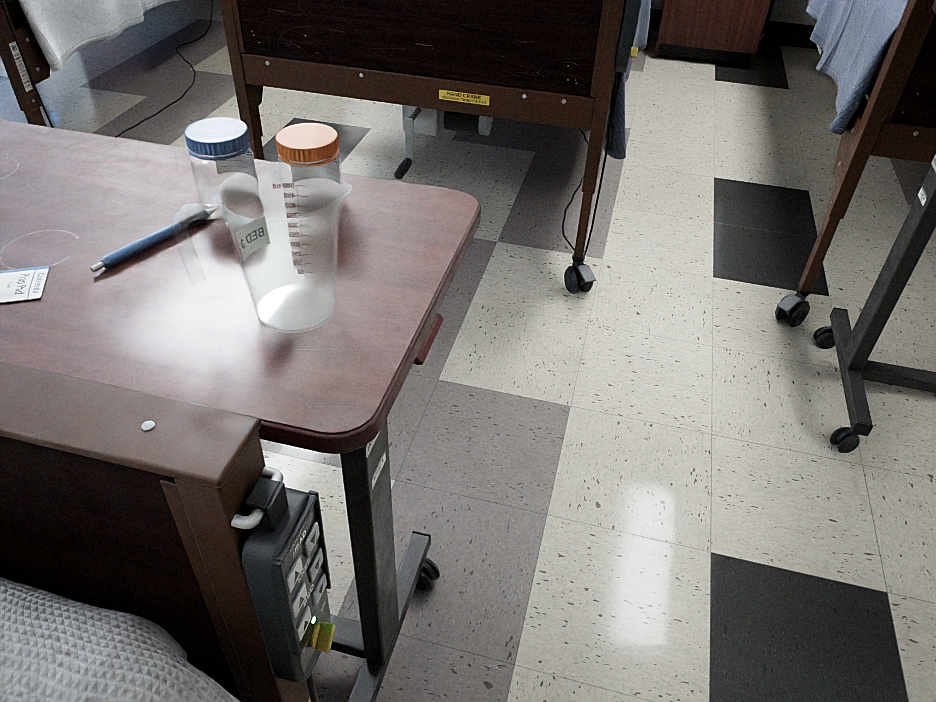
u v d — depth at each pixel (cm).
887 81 147.7
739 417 162.3
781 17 346.9
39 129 88.8
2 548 57.5
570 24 154.9
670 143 267.1
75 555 55.0
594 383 169.3
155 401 46.7
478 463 150.1
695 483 147.8
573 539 136.9
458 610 125.3
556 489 145.6
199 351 59.2
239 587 50.0
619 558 134.1
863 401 153.4
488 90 168.0
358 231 73.5
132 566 53.7
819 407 165.4
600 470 149.7
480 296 193.3
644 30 222.8
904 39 142.3
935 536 139.8
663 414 162.3
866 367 162.2
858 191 243.5
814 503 144.9
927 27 140.4
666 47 332.3
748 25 314.0
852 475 150.6
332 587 127.9
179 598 55.1
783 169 254.0
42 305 63.1
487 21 158.8
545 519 140.1
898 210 234.6
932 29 140.7
